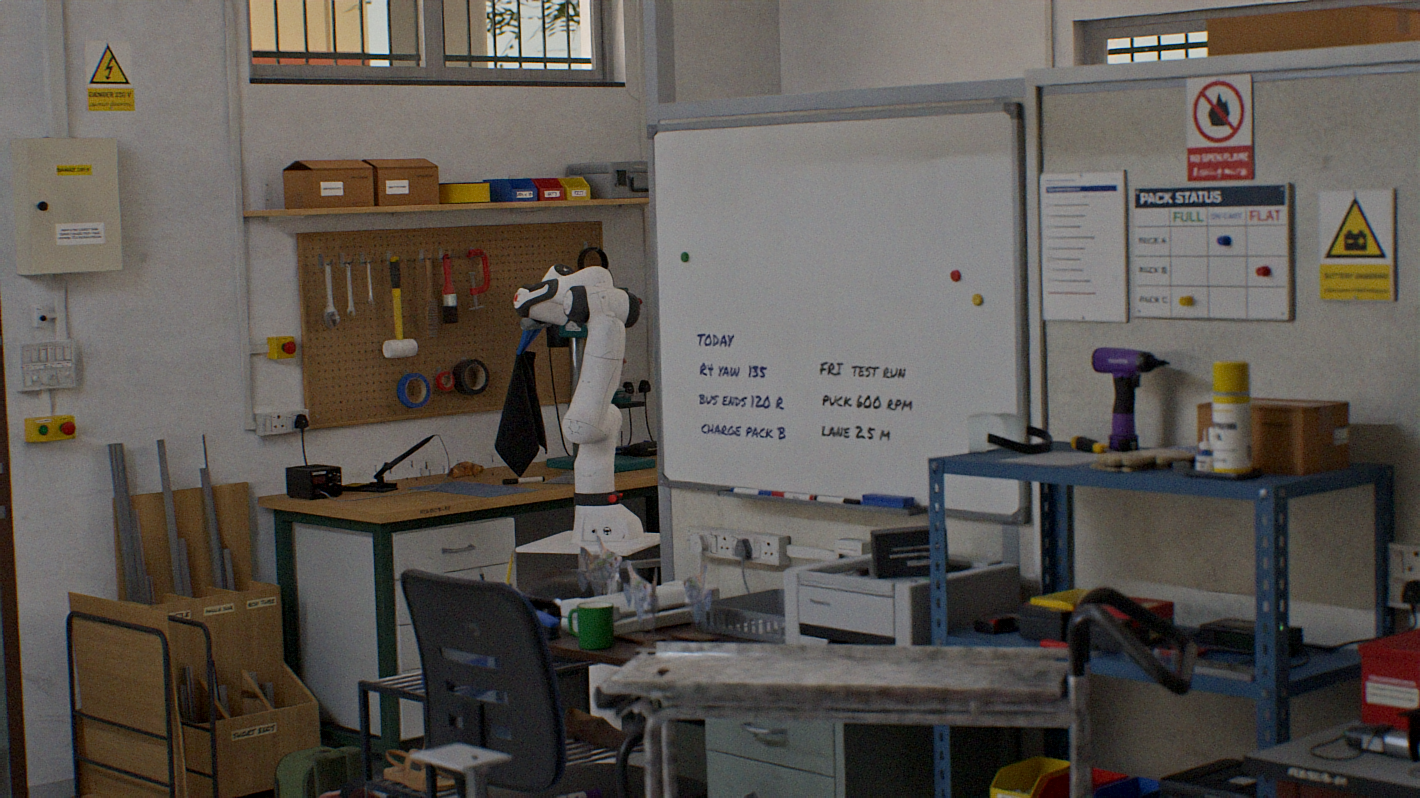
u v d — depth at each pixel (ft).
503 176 26.148
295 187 23.855
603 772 17.832
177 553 23.386
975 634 15.613
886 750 15.946
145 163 23.211
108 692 22.404
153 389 23.374
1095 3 25.391
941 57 27.024
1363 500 14.718
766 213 18.282
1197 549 15.657
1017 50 26.214
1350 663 14.331
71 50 22.637
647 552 25.243
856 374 17.722
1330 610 14.954
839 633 16.209
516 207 25.230
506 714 16.465
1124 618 14.880
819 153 17.820
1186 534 15.711
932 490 15.573
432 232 25.480
